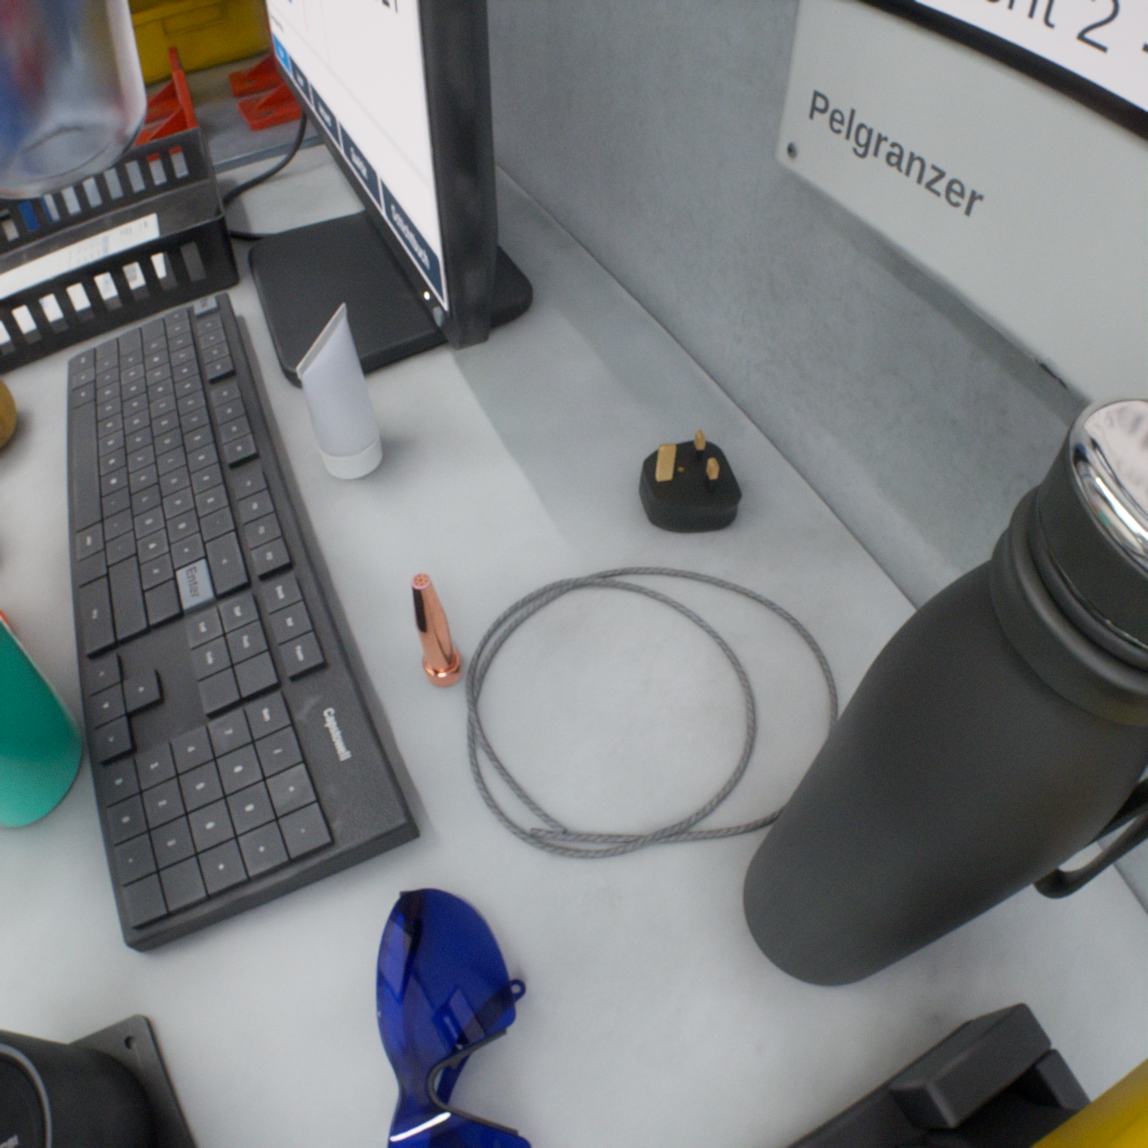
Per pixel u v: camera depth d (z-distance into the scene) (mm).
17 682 272
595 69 481
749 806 328
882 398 366
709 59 373
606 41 454
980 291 220
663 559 410
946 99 199
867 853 185
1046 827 142
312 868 286
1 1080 142
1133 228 163
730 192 410
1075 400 262
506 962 286
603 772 337
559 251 600
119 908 270
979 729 142
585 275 577
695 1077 260
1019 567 128
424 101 247
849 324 367
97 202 696
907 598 403
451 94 241
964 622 149
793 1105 252
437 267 310
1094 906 296
